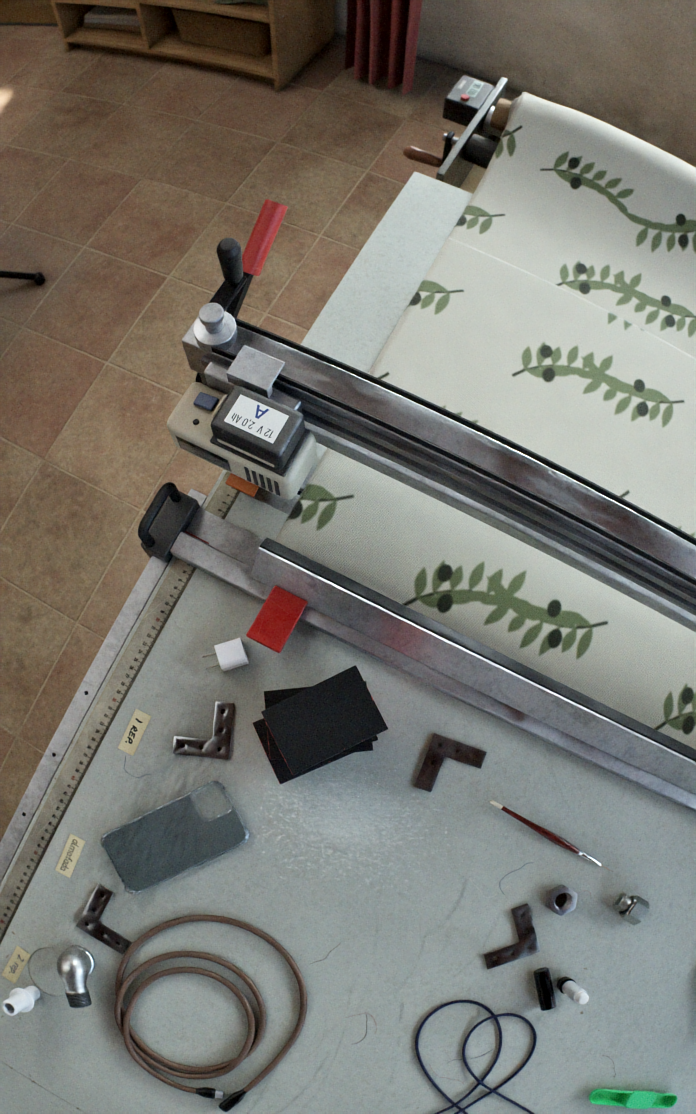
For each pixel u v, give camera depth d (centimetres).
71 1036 70.3
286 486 72.6
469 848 76.4
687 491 86.5
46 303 196.8
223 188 206.8
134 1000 71.1
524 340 91.9
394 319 93.1
